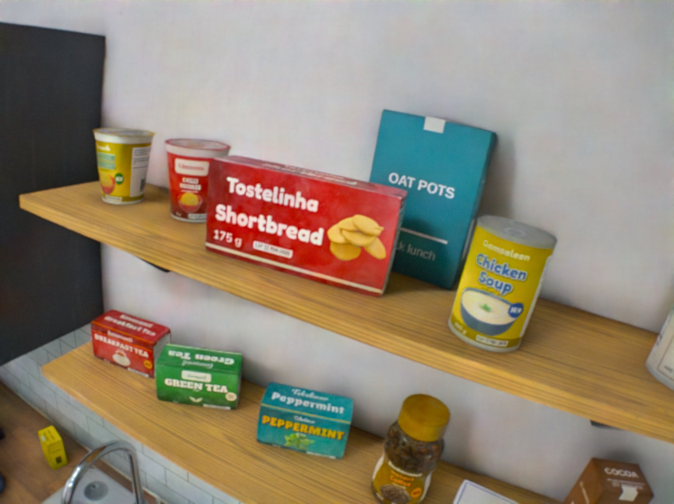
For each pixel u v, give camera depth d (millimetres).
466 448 631
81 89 690
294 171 449
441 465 640
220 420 661
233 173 448
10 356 692
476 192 456
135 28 669
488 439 612
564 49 440
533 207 504
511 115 485
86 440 1114
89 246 816
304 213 438
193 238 520
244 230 464
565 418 554
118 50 696
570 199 483
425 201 485
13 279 667
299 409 611
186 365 659
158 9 640
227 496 899
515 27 454
